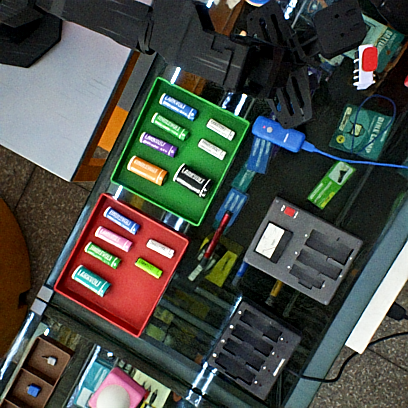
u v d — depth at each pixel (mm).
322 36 541
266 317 793
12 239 1847
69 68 956
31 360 900
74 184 1874
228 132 795
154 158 833
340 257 778
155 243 832
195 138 819
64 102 963
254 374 813
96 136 986
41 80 967
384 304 801
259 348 807
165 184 834
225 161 813
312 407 1785
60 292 854
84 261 868
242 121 802
